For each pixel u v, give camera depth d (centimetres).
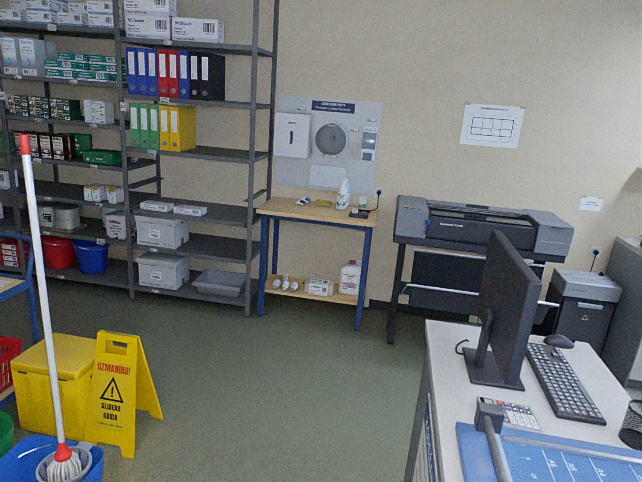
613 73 311.0
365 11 326.1
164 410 250.3
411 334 353.8
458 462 104.8
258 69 350.9
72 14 315.7
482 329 140.3
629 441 115.8
